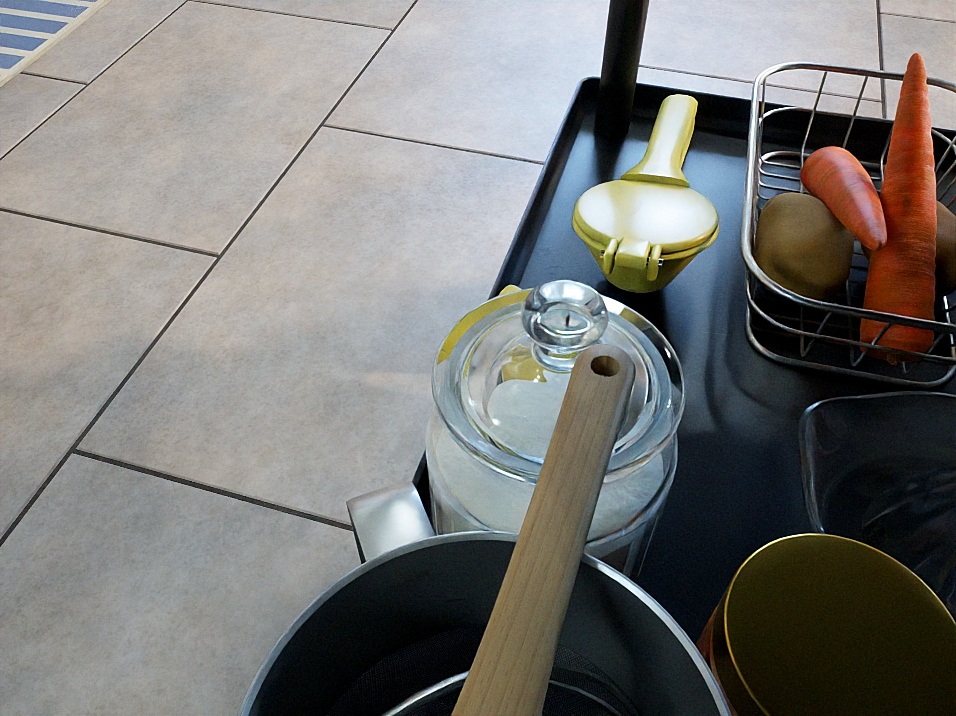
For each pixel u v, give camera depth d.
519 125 0.975
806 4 1.183
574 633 0.232
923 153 0.413
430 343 0.740
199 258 0.818
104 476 0.645
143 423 0.680
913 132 0.417
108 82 1.044
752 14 1.163
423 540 0.202
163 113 0.995
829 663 0.232
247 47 1.104
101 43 1.112
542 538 0.192
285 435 0.671
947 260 0.422
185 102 1.012
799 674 0.230
